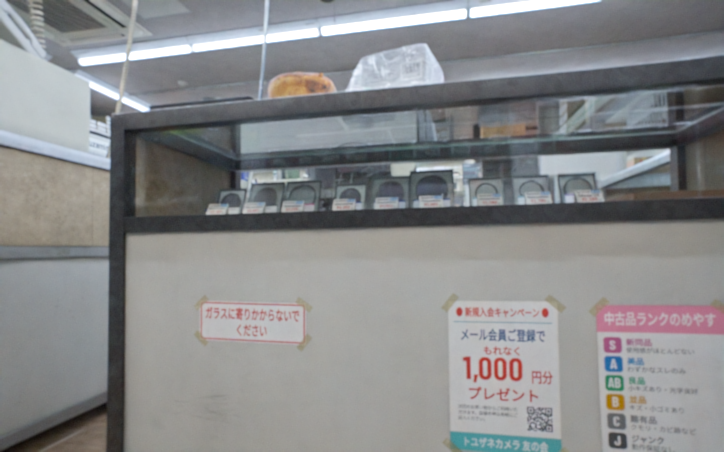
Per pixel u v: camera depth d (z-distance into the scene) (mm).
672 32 3802
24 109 1249
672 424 750
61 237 1314
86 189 1410
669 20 3600
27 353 1203
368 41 3884
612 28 3702
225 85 4829
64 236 1325
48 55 4077
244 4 3272
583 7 3369
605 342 777
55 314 1289
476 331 827
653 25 3671
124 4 3261
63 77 1377
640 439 759
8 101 1205
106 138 5573
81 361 1377
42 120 1302
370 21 3462
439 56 4203
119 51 3949
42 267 1251
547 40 3895
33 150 1221
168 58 4172
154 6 3284
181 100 5340
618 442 767
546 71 4583
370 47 4001
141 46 3875
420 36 3800
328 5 3300
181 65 4333
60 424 1405
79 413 1358
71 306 1344
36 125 1283
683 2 3347
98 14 3338
